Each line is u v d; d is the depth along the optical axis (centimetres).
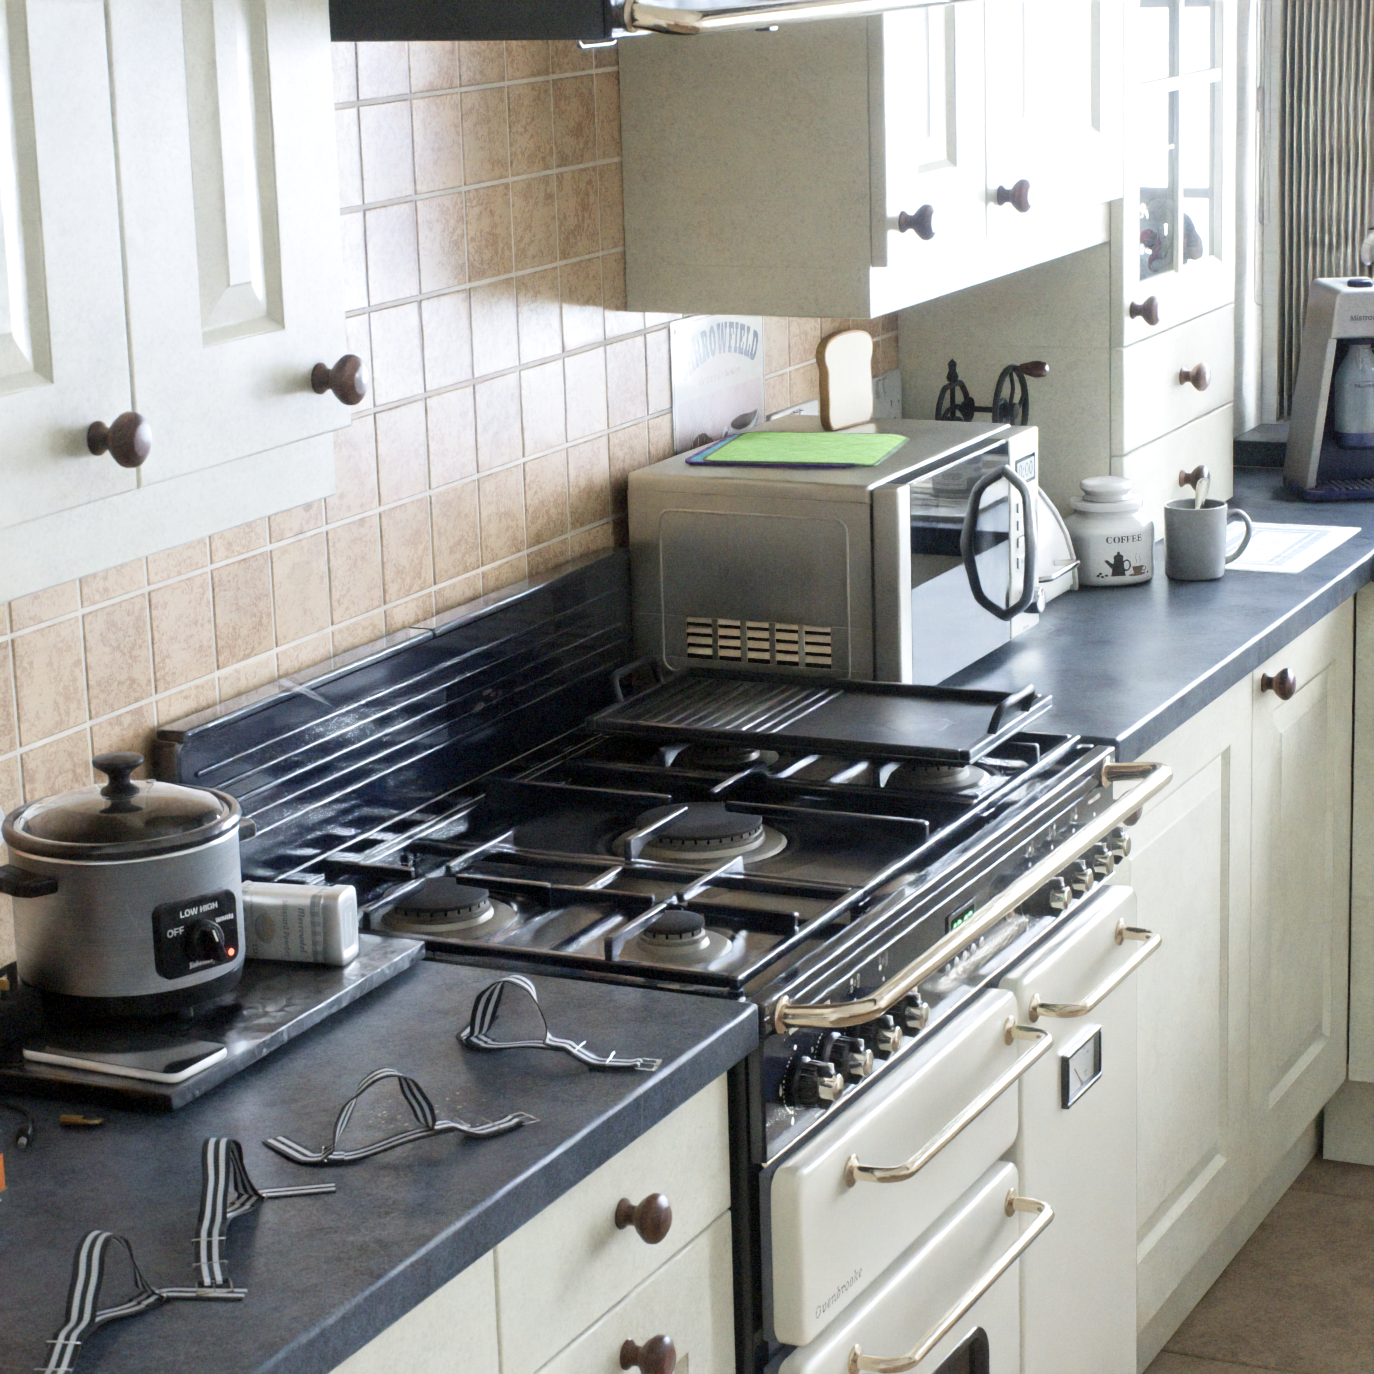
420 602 342.0
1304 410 489.1
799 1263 281.0
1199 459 471.5
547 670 359.5
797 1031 283.7
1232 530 464.1
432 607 344.3
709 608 374.1
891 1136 297.2
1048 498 428.7
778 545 368.6
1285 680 412.0
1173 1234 397.8
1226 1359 416.7
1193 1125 402.1
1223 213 473.1
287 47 254.1
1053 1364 342.9
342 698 322.0
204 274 247.6
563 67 361.1
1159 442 454.5
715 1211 278.1
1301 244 508.1
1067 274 439.0
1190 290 461.9
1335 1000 459.1
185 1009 269.6
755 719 350.1
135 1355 212.3
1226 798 405.5
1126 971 338.0
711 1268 278.2
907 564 364.7
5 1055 262.5
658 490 373.6
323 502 324.1
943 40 375.1
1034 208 403.7
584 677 366.7
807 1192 280.8
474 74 343.9
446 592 346.7
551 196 360.8
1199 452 471.3
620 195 375.4
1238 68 503.5
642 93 371.8
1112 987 334.1
